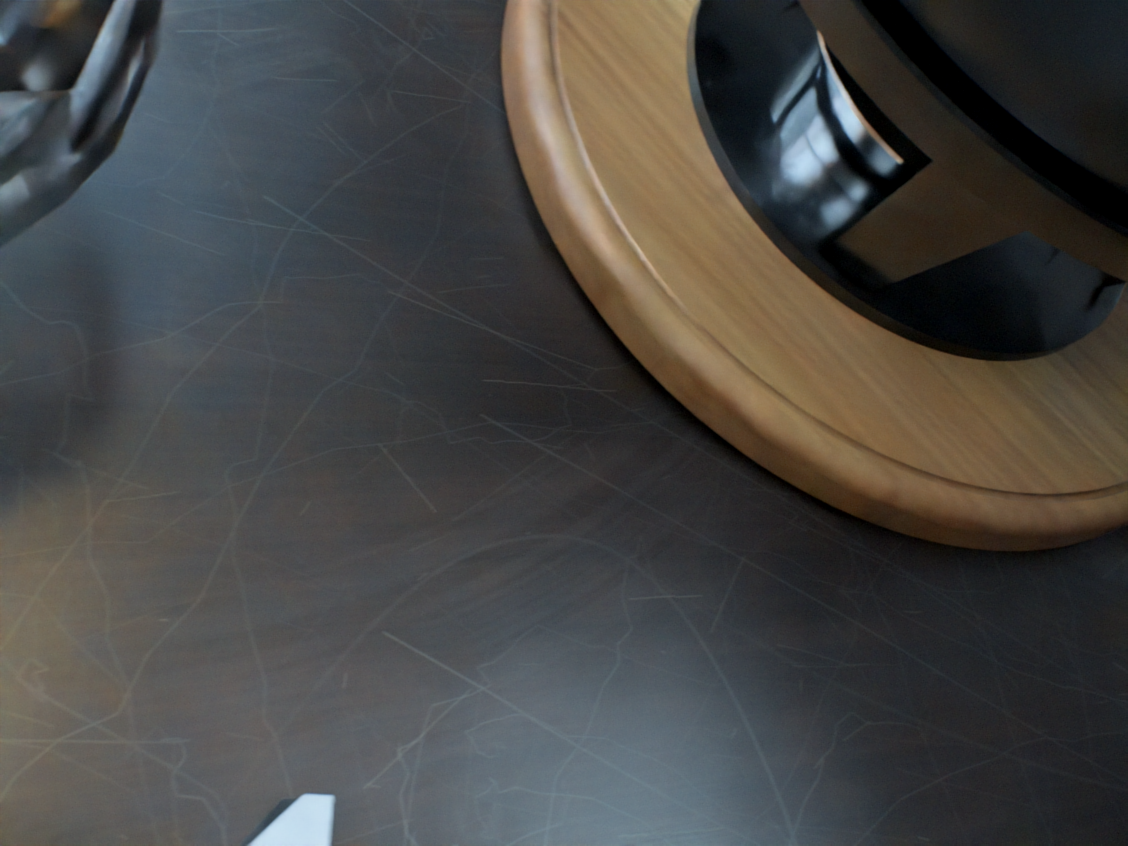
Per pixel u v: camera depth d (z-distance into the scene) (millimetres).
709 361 240
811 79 284
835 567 248
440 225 247
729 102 275
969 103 196
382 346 226
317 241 231
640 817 203
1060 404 279
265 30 251
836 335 259
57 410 194
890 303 265
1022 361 281
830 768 224
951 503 249
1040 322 284
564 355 244
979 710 246
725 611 231
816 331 257
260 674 188
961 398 266
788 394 244
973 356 273
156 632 184
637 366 251
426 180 251
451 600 207
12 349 196
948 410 262
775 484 252
